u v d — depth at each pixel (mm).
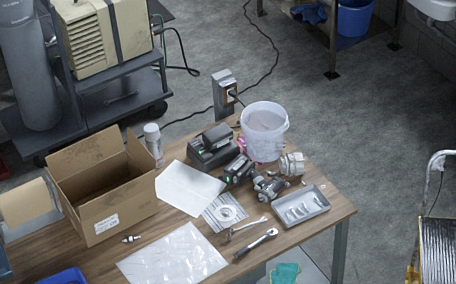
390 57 5157
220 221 3084
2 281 2990
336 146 4593
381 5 5288
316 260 4017
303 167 3258
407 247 4043
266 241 3074
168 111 4881
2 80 5191
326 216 3149
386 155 4522
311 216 3143
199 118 4822
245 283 3081
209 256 3036
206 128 3547
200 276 2970
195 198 3251
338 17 4988
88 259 3051
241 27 5467
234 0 5708
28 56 4171
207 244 3078
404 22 5139
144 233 3132
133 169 3264
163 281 2961
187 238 3104
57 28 4044
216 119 3745
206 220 3164
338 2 4634
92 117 4630
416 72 5037
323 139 4640
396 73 5038
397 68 5074
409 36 5155
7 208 3021
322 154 4553
